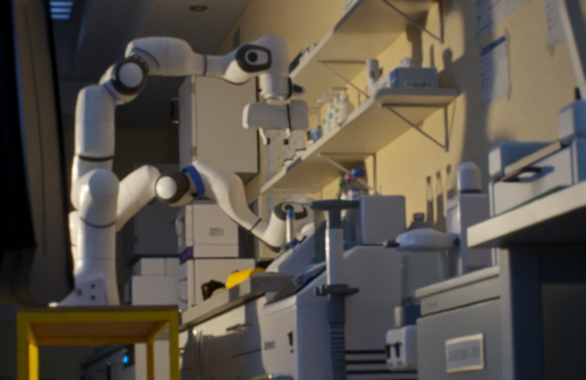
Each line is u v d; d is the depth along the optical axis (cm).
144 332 510.2
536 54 354.8
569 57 334.6
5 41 105.3
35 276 127.2
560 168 199.4
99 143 430.7
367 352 341.0
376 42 477.5
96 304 422.6
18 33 126.0
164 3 728.6
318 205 403.3
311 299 340.3
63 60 961.0
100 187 421.5
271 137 674.5
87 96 433.2
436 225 432.7
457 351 208.1
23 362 402.1
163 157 1040.1
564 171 197.9
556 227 161.3
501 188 223.5
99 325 468.2
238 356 430.0
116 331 501.4
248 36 733.4
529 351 173.3
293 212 448.0
